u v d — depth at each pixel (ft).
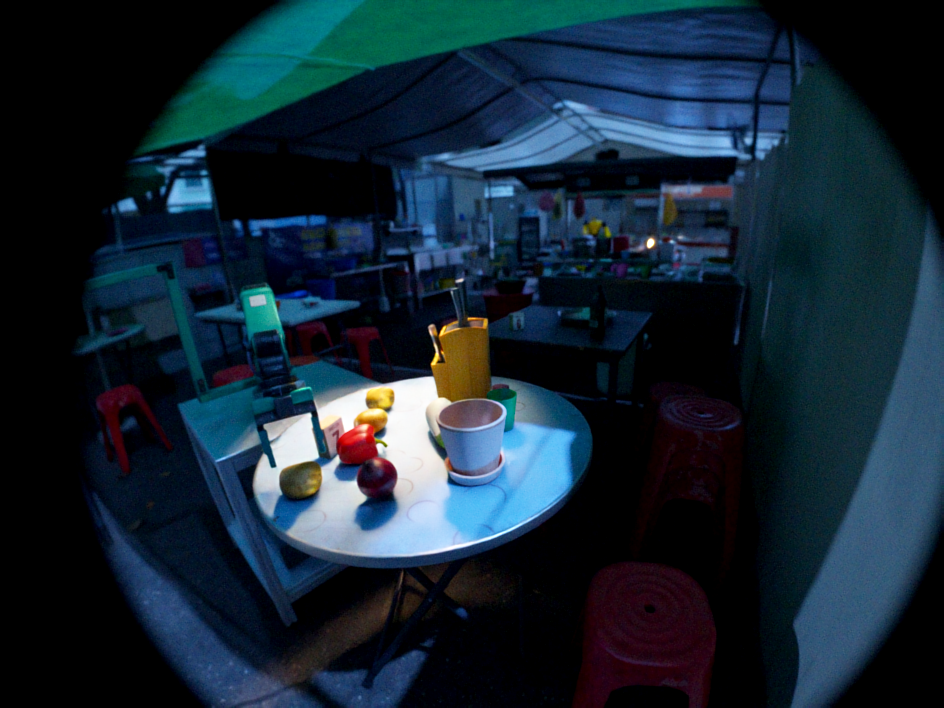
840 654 1.875
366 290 20.340
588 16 6.021
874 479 2.113
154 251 11.221
